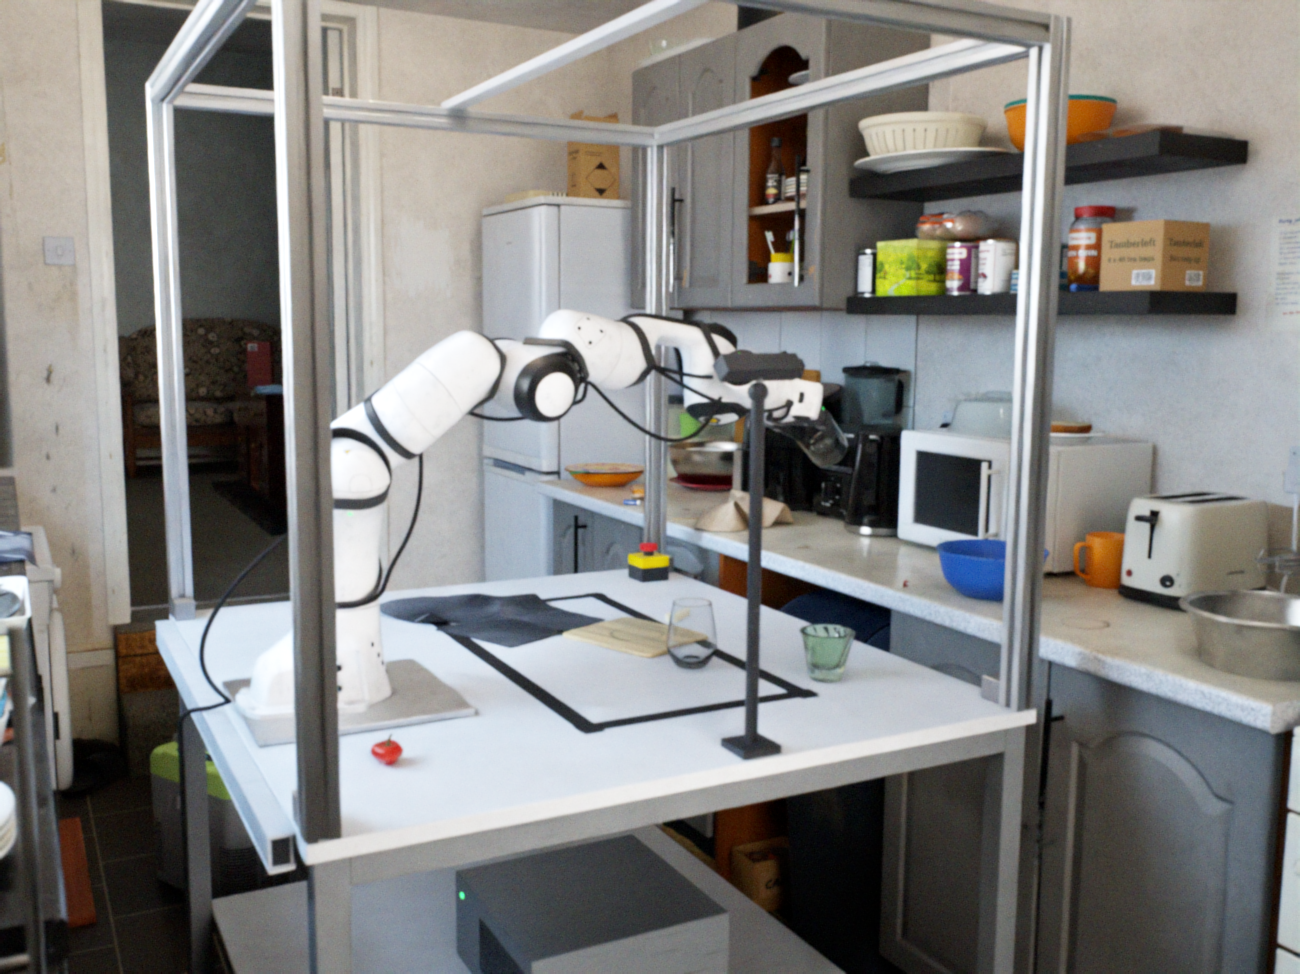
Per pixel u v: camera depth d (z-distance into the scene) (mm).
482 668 2029
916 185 2732
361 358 4307
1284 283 2223
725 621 2364
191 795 2405
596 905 2133
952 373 3011
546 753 1633
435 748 1648
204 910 2445
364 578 1787
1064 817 1990
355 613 1784
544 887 2199
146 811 3510
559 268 3839
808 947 2319
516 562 4124
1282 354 2235
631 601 2526
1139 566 2187
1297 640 1691
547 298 3821
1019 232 2790
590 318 1952
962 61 1853
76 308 3838
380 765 1583
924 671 2036
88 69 3759
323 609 1316
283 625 2301
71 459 3883
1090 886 1950
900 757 1741
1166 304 2219
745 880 2950
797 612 2710
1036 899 2061
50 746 2783
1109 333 2580
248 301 8513
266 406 6080
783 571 2612
